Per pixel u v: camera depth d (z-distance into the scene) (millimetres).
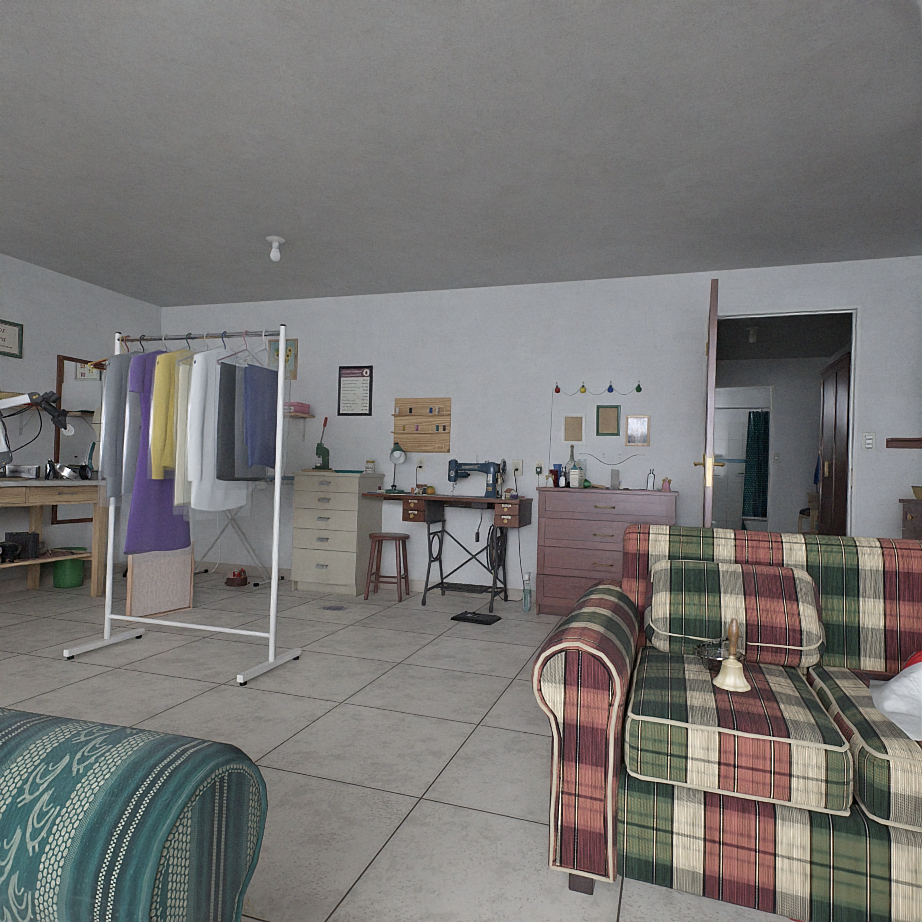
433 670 3004
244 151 2863
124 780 722
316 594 4711
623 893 1457
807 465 7199
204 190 3283
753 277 4225
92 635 3459
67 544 4948
